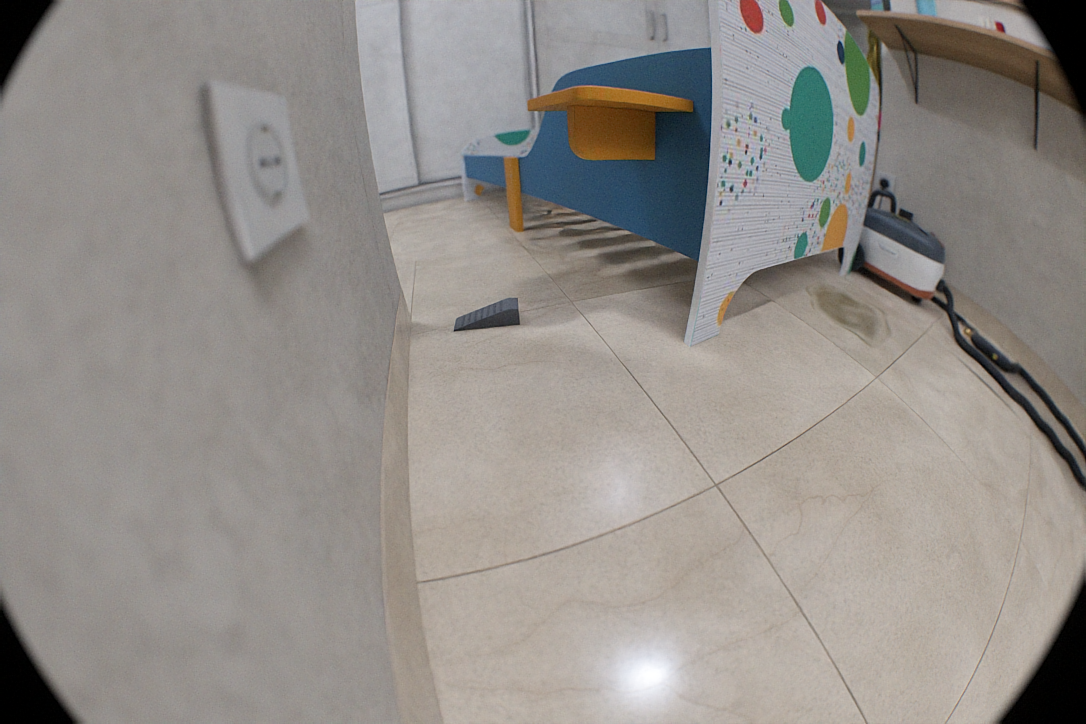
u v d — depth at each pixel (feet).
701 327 1.488
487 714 0.450
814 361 1.353
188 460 0.195
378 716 0.269
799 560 0.651
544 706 0.468
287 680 0.174
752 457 0.984
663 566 0.742
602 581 0.731
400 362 1.367
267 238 0.390
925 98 1.181
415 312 1.995
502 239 3.088
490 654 0.582
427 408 1.308
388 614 0.495
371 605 0.459
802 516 0.761
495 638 0.618
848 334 1.514
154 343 0.176
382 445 0.871
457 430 1.207
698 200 1.266
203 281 0.261
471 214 4.166
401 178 4.961
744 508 0.838
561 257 2.583
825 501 0.776
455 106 4.614
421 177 5.135
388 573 0.587
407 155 4.776
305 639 0.248
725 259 1.319
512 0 3.683
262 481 0.312
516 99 4.809
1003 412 0.652
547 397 1.326
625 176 1.650
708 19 4.324
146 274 0.166
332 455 0.544
